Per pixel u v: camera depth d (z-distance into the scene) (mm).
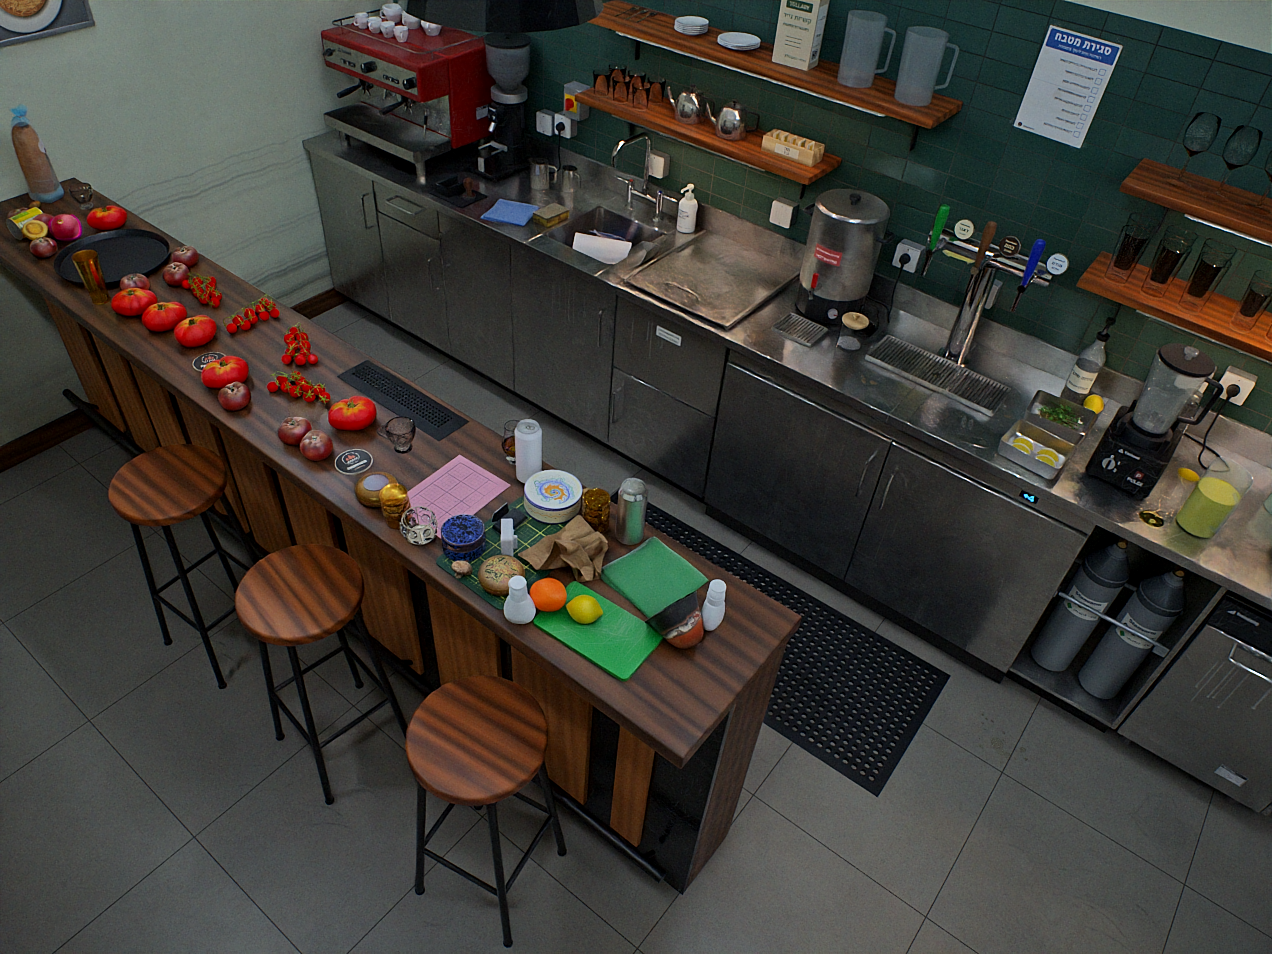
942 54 2721
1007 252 2700
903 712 3041
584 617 1880
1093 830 2769
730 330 3093
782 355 3001
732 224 3534
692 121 3232
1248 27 2211
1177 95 2388
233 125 3758
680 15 3213
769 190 3365
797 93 3089
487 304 3847
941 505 2864
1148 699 2762
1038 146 2685
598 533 2050
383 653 2800
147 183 3580
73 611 3148
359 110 4119
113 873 2493
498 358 4002
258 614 2261
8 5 2902
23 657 2994
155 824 2606
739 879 2599
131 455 3756
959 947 2488
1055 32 2494
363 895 2499
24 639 3047
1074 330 2909
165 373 2479
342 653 3094
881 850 2687
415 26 3834
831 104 3032
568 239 3668
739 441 3294
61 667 2976
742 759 2283
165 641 3059
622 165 3748
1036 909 2577
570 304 3510
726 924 2502
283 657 3066
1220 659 2533
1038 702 3113
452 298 3986
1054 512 2631
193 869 2518
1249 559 2421
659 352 3336
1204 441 2720
